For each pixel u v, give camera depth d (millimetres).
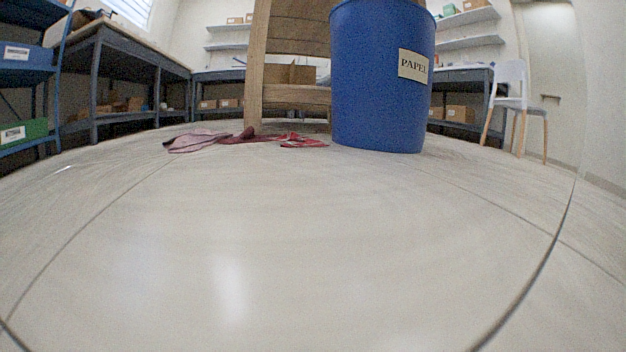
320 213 164
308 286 89
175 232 115
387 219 158
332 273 99
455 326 58
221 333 56
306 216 158
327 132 904
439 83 2122
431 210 175
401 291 85
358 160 365
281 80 859
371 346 56
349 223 151
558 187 298
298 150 428
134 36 790
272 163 312
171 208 146
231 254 105
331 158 368
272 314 70
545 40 1142
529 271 75
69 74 531
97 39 439
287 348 55
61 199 102
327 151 434
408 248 120
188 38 2567
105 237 84
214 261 97
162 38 2121
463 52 1970
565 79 1069
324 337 61
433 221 154
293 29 1147
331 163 331
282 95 695
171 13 2068
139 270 72
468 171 355
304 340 59
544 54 1283
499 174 361
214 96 3160
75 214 91
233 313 67
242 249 111
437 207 182
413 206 183
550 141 1619
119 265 69
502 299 64
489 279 81
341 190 216
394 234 136
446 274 92
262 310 72
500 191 238
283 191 205
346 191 214
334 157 378
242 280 87
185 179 219
